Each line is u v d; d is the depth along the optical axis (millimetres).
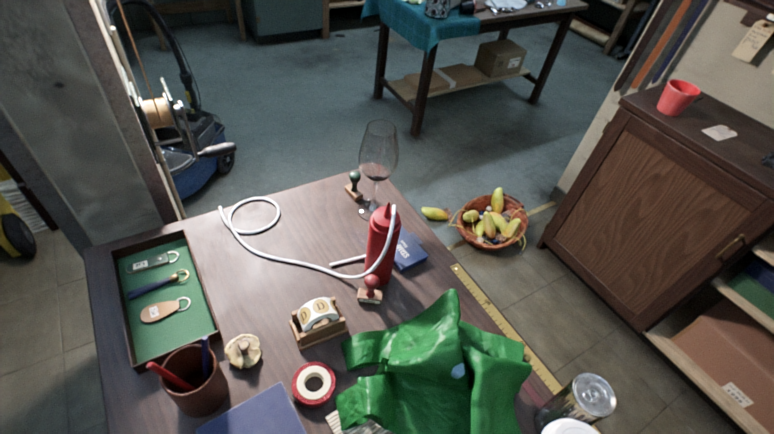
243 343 637
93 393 1429
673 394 1671
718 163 1300
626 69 1788
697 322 1609
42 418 1359
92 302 694
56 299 1652
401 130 2756
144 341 653
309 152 2483
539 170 2622
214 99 2757
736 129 1424
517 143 2807
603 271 1821
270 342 681
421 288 790
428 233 892
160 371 519
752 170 1253
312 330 659
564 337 1797
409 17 2264
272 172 2321
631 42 3954
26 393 1405
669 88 1389
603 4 4449
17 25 564
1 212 1687
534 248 2146
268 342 680
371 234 681
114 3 1501
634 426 1563
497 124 2946
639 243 1629
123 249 745
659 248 1565
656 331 1755
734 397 1573
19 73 601
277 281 764
